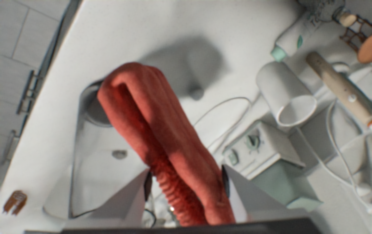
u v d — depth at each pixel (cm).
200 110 48.9
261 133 51.6
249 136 52.0
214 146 58.5
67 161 51.4
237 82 45.7
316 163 55.2
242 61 42.5
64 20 92.7
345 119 53.0
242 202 13.8
